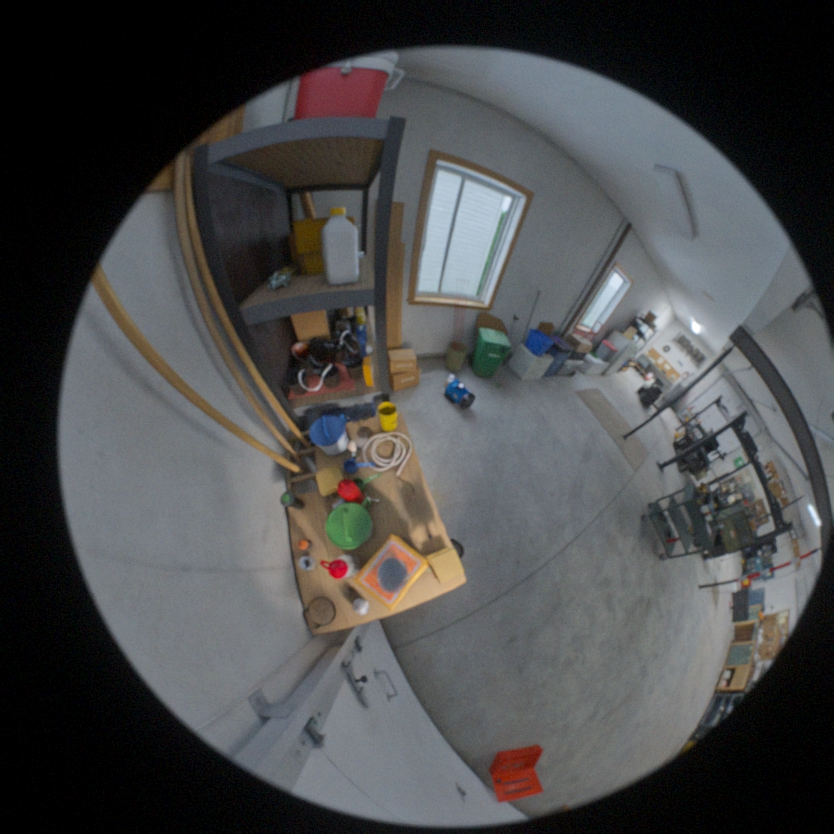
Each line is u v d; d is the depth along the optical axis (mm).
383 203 255
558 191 989
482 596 1169
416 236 1251
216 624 110
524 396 2652
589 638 998
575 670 813
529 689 729
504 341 2229
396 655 820
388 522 614
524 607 1153
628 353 3590
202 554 161
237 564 241
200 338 218
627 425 3096
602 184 781
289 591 379
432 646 903
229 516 274
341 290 408
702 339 3343
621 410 3405
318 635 382
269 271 442
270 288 378
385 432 817
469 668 832
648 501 2080
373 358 926
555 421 2502
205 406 209
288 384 639
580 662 858
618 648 904
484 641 969
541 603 1183
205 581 140
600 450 2411
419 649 876
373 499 637
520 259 1740
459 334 2494
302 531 517
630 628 1026
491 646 950
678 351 4543
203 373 244
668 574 1419
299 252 388
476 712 599
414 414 2000
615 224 1308
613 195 867
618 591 1281
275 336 564
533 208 1184
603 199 997
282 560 418
